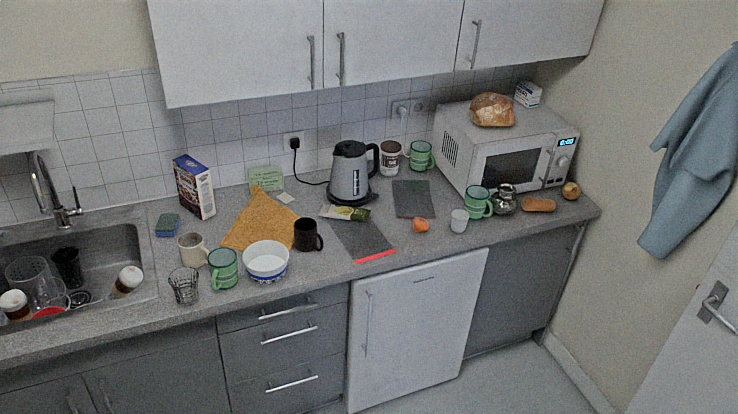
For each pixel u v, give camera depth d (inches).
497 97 85.11
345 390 95.03
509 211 84.18
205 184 77.74
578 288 99.29
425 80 90.49
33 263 76.77
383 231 81.07
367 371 89.64
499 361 108.00
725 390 69.32
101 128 74.34
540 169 88.16
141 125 76.25
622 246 87.50
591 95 87.32
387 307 81.80
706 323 69.45
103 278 79.47
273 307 74.57
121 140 76.38
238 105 80.16
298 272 73.44
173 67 61.42
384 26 68.59
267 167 86.91
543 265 94.70
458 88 94.13
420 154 91.18
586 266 96.19
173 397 77.28
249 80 65.80
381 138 93.92
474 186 84.25
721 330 68.01
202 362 75.42
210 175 77.71
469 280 85.98
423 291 82.97
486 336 101.14
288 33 64.30
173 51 60.41
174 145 79.89
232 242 76.98
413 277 80.06
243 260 70.82
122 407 74.42
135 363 70.62
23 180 74.31
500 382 104.24
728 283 65.81
